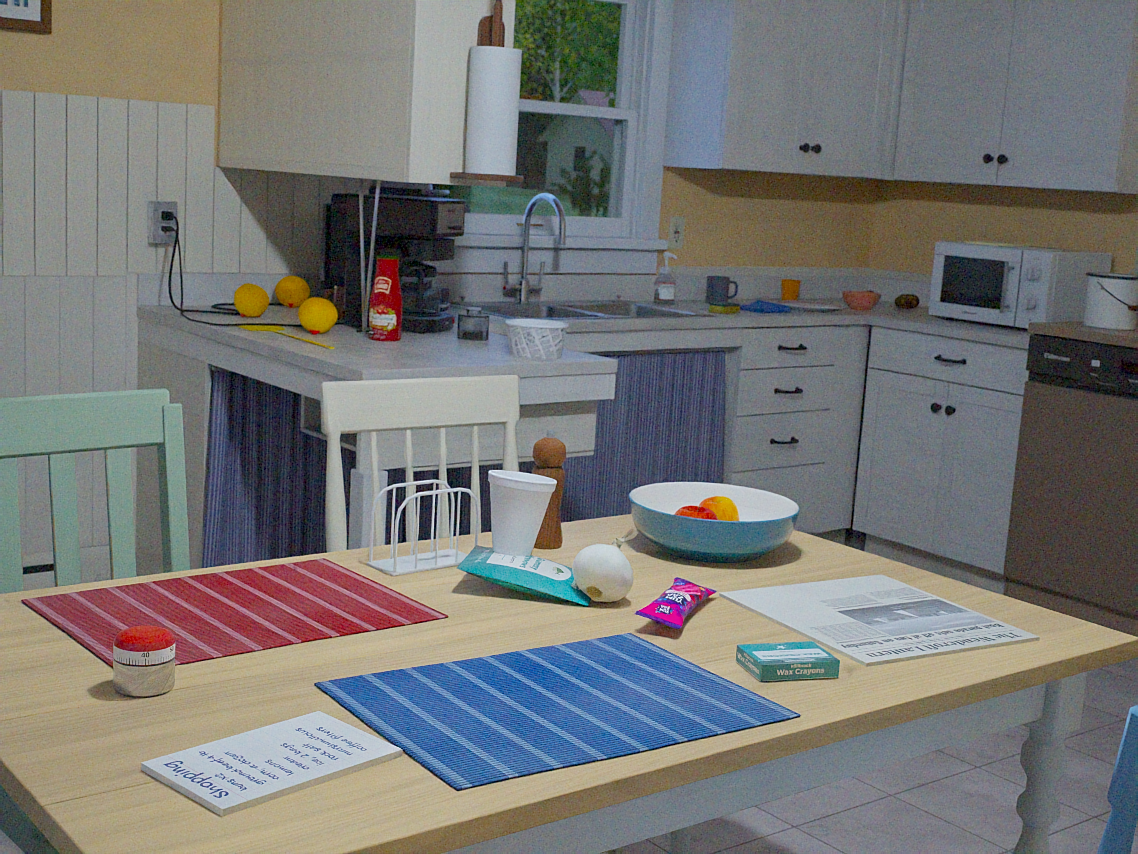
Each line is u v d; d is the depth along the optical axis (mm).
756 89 4925
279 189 4247
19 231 3820
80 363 3984
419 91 3308
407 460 2608
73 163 3875
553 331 3444
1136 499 4212
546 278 4881
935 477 4965
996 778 3343
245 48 3943
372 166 3456
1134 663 4234
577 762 1404
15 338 3867
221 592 1869
